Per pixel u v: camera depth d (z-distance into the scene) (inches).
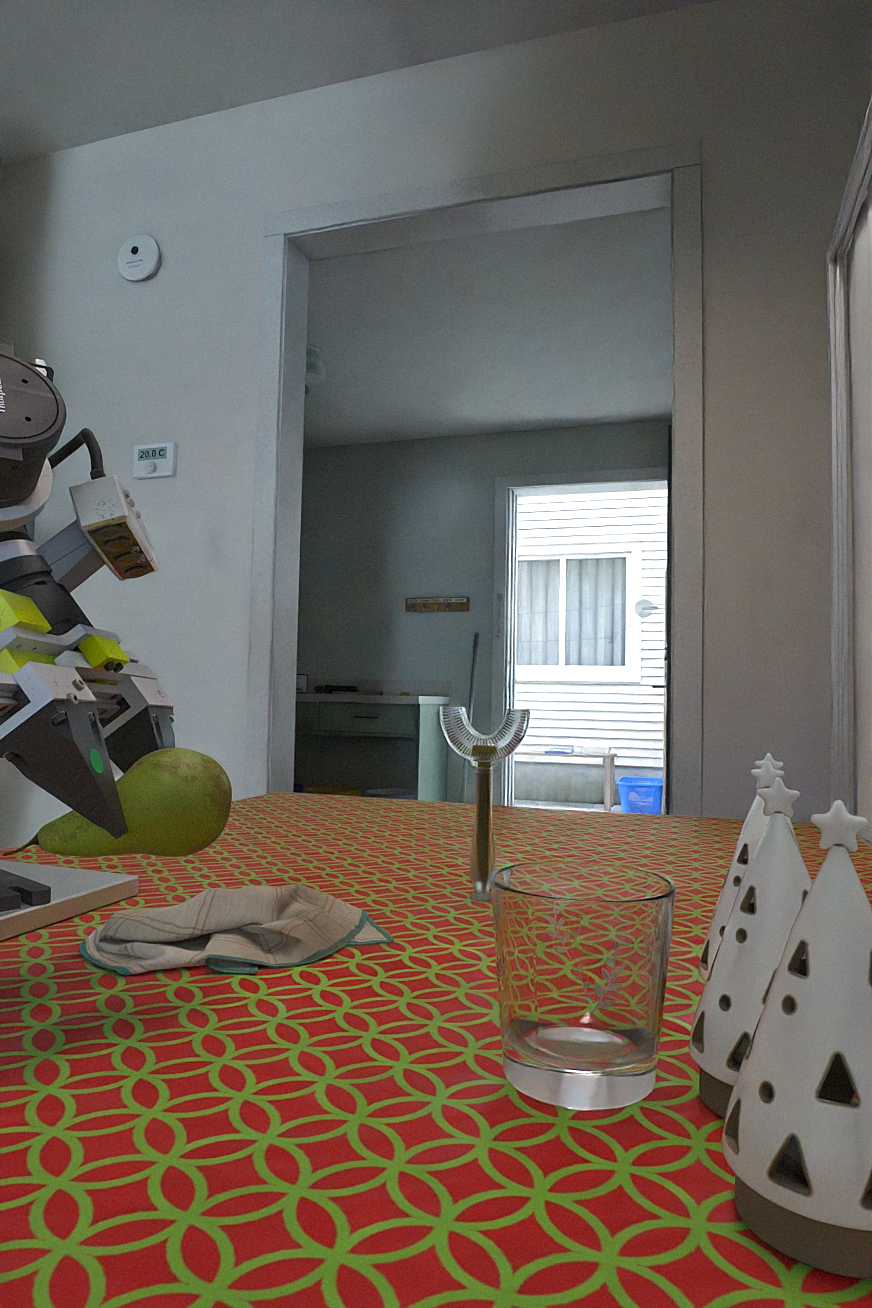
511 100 72.35
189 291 81.94
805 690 62.69
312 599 194.60
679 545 65.70
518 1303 8.65
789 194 64.69
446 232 77.47
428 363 145.24
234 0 68.24
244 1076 13.86
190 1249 9.39
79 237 86.72
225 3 68.56
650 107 68.47
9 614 14.52
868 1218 8.84
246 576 78.27
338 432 184.68
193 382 81.23
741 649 64.28
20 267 89.08
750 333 65.16
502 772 177.97
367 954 20.72
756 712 63.71
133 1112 12.52
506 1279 9.03
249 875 29.47
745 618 64.30
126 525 16.56
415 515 187.59
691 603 65.20
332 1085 13.63
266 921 21.10
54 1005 16.73
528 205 72.81
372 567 190.25
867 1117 9.12
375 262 111.29
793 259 64.39
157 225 83.60
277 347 77.97
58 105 81.11
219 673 78.67
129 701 18.37
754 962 12.68
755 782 63.49
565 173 70.05
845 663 44.25
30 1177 10.70
